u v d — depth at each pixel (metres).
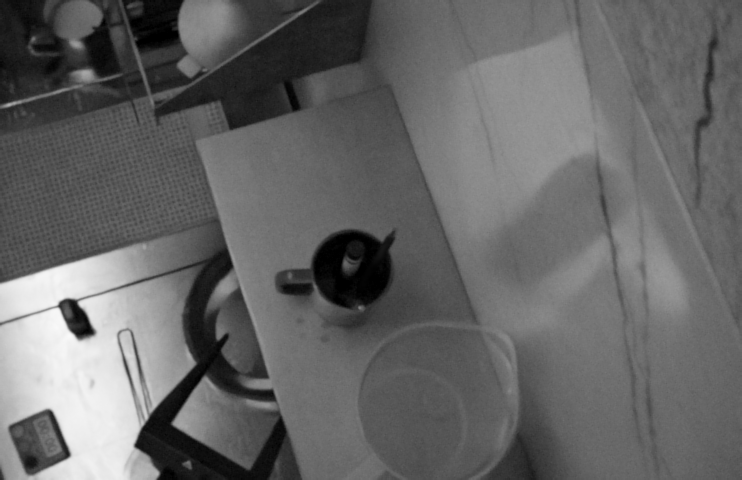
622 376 0.779
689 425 0.692
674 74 0.585
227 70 1.204
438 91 1.018
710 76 0.550
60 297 1.722
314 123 1.175
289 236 1.139
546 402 0.979
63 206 1.758
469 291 1.127
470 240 1.065
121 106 1.812
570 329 0.857
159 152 1.796
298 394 1.096
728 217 0.574
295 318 1.116
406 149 1.176
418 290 1.136
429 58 1.015
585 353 0.840
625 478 0.837
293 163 1.161
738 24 0.512
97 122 1.801
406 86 1.127
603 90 0.667
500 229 0.958
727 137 0.551
